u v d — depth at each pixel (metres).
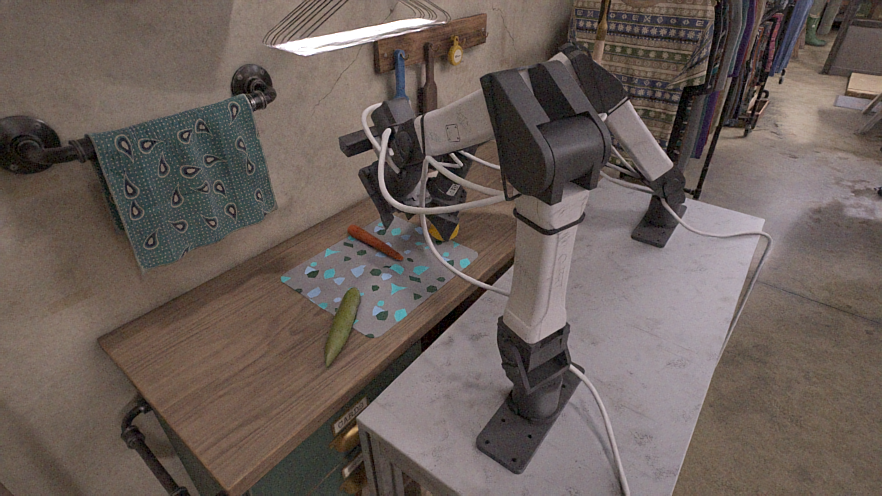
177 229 0.775
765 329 1.970
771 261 2.364
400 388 0.689
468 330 0.786
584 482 0.572
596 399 0.632
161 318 0.869
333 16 0.985
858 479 1.439
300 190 1.073
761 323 1.999
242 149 0.809
